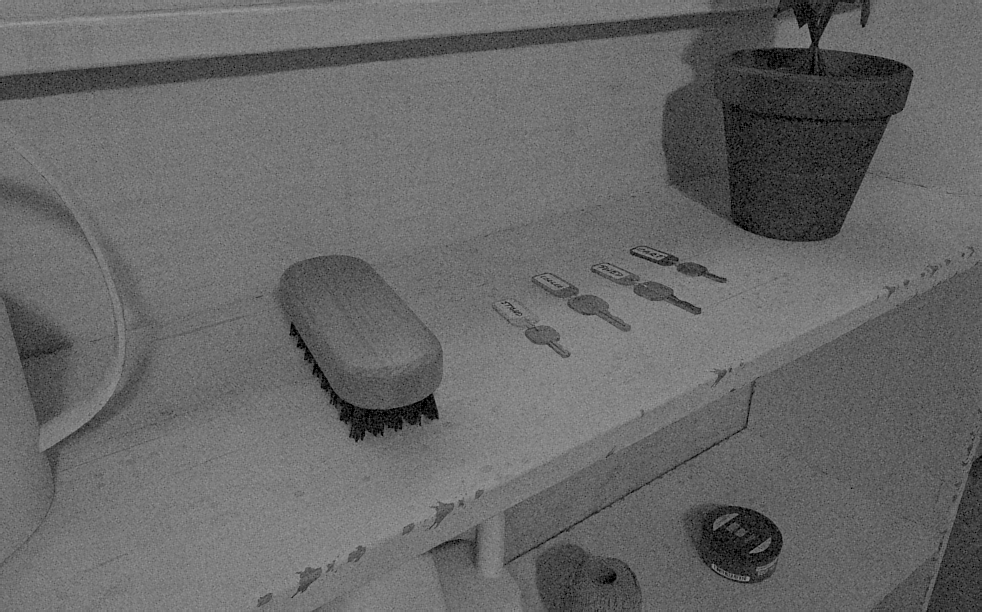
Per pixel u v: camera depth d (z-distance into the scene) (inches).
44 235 18.56
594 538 35.13
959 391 33.27
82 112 18.19
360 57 21.99
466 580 23.33
